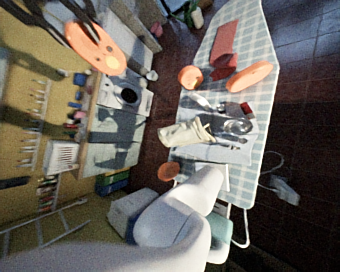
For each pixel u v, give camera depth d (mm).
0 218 1131
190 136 334
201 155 443
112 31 1332
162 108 1757
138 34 1631
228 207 381
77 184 1654
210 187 258
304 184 833
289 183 879
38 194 1208
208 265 988
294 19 966
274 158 944
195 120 307
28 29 1091
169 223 141
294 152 882
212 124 433
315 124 834
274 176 924
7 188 1138
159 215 151
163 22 1915
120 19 1356
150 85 1986
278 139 943
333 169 766
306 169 836
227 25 436
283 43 992
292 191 683
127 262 53
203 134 304
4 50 848
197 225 137
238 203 358
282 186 764
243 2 416
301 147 862
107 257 51
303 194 831
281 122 943
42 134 1280
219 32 454
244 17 408
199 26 1494
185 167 480
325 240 754
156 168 1694
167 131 362
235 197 364
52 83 1282
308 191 819
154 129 1809
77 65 1439
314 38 885
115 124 1417
